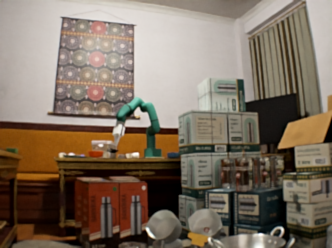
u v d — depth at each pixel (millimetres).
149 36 4149
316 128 2031
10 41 3491
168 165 2493
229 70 4489
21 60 3501
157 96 4021
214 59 4435
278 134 3305
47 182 2620
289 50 3687
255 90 4334
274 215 1625
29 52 3553
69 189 2667
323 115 2025
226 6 4235
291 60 3634
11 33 3512
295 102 3205
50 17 3723
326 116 1978
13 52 3482
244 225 1601
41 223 2561
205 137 2184
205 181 2066
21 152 3210
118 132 2477
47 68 3597
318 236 1394
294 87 3576
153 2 4123
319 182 1462
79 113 3591
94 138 3529
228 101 2382
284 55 3760
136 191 1874
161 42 4193
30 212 2505
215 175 2097
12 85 3412
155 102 3995
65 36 3733
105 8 4007
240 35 4544
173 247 1569
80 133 3487
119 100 3808
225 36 4588
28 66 3519
